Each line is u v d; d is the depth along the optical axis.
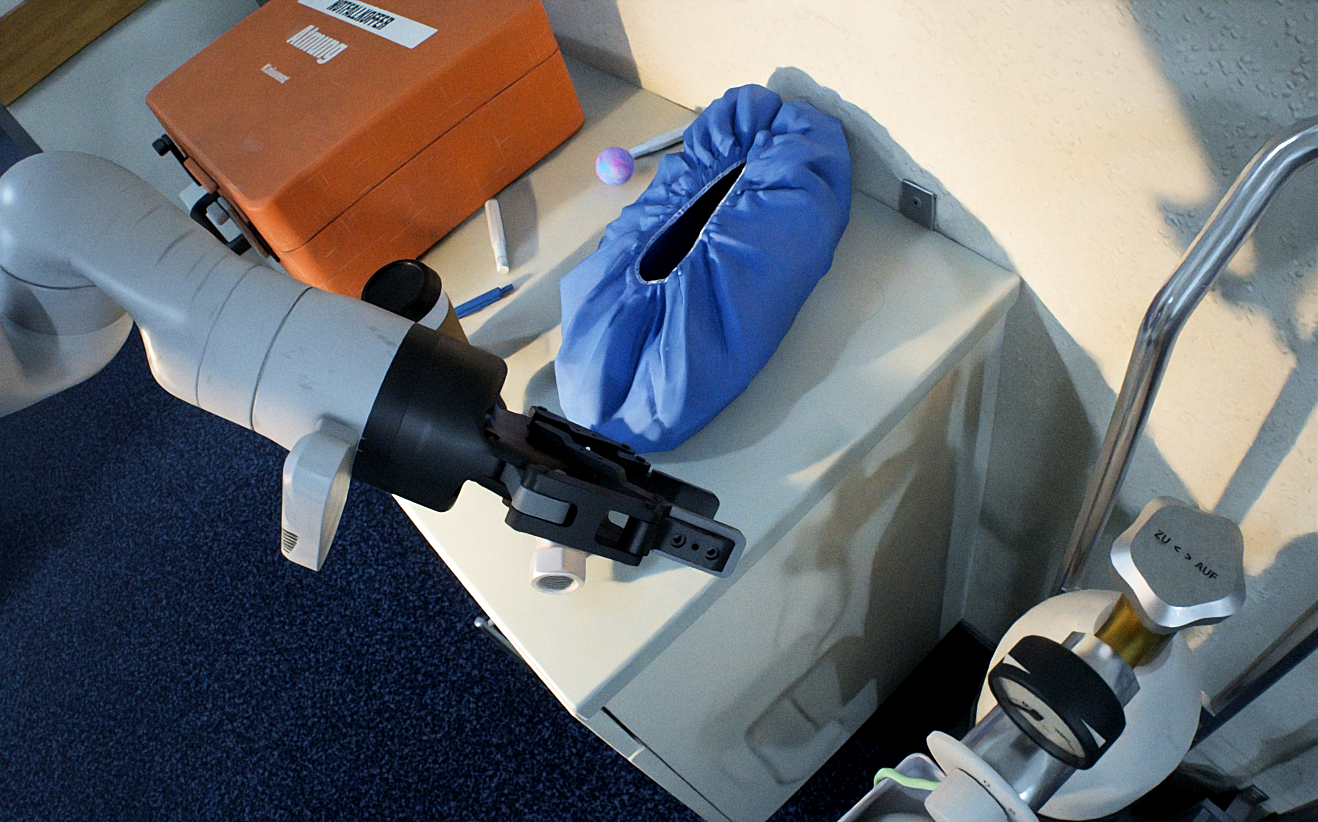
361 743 1.408
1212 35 0.374
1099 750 0.282
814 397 0.617
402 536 1.635
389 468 0.353
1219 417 0.552
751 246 0.600
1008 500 0.886
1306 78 0.349
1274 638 0.649
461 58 0.722
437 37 0.754
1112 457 0.466
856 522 0.698
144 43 1.959
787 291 0.616
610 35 0.862
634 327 0.604
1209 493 0.611
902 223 0.691
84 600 1.755
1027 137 0.531
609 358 0.596
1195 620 0.324
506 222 0.815
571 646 0.555
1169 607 0.325
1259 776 0.811
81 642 1.688
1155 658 0.405
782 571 0.650
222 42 0.919
